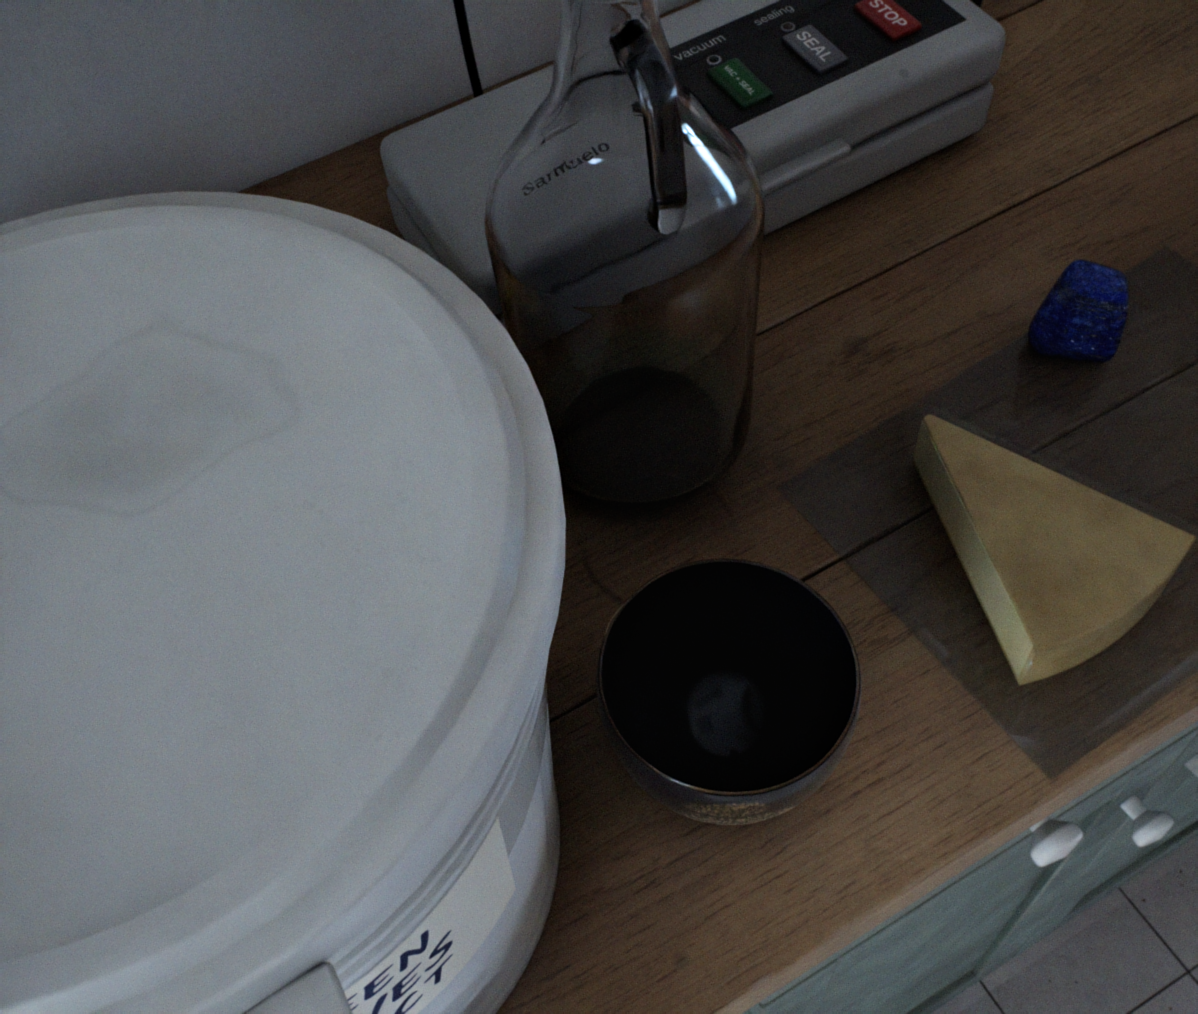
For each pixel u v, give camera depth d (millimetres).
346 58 791
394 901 296
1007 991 1328
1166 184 745
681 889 525
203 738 286
